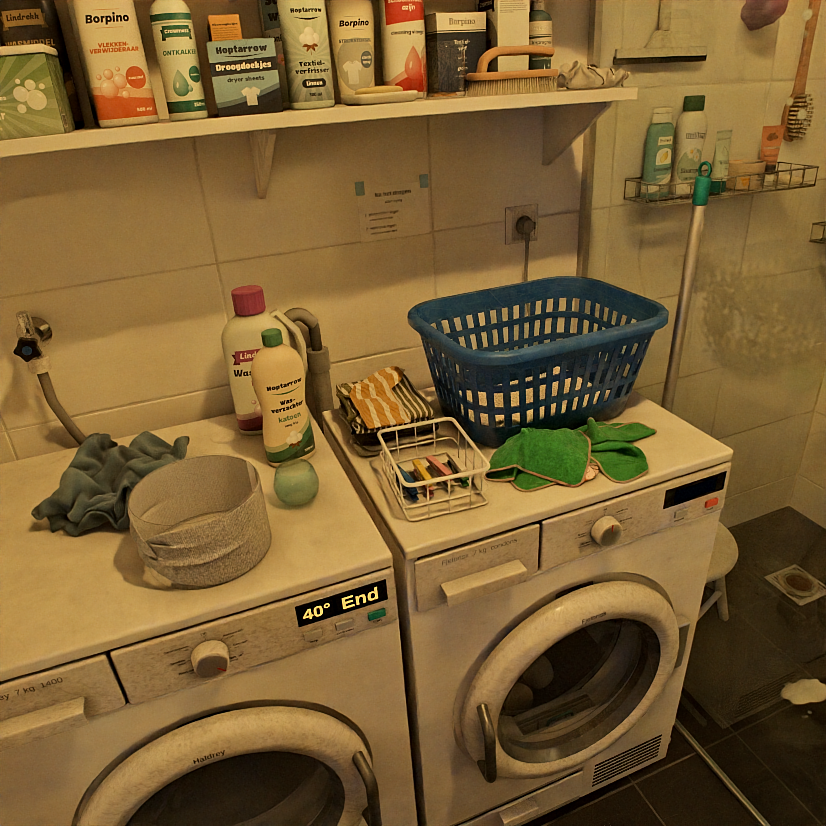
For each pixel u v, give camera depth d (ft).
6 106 2.663
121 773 2.775
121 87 2.877
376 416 3.576
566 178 4.624
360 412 3.639
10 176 3.395
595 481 3.323
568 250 4.884
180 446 3.623
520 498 3.232
